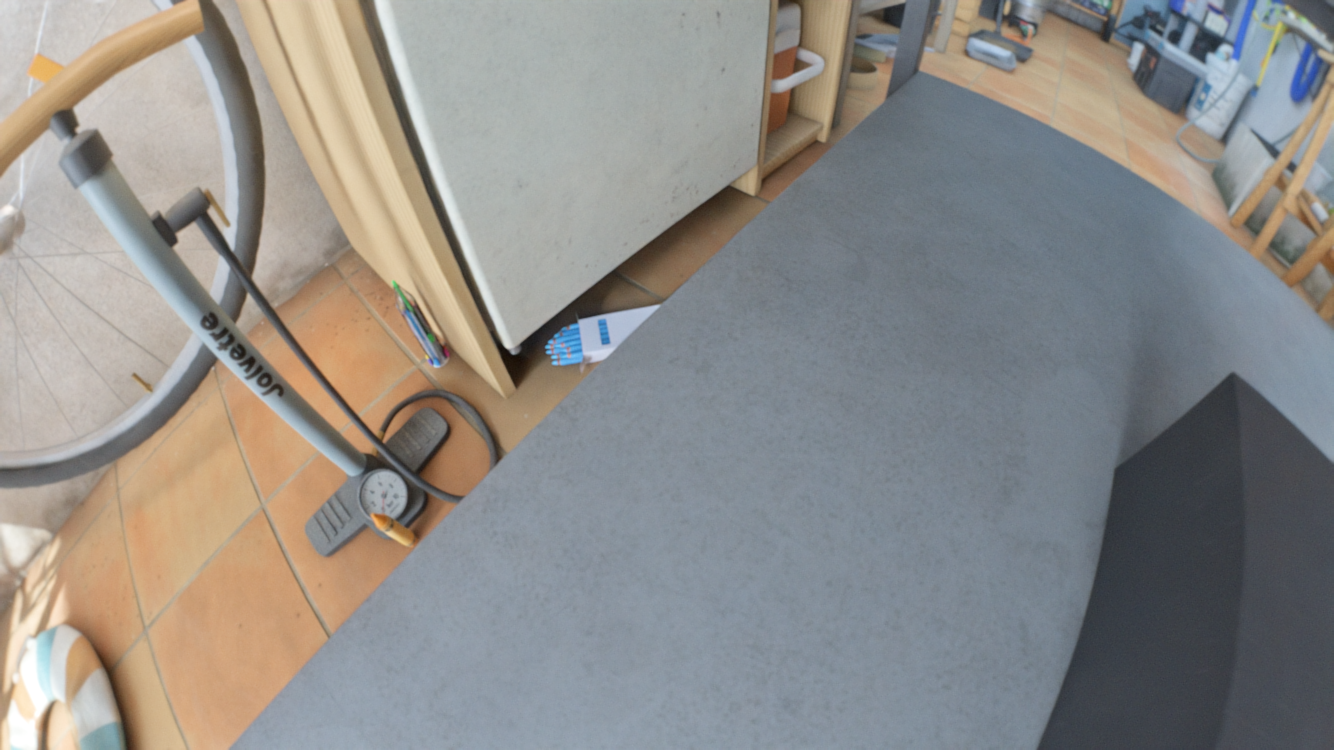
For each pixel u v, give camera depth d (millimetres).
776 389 350
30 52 195
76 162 146
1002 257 437
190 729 329
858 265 428
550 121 439
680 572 276
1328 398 287
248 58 510
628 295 739
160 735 310
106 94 341
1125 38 2629
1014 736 193
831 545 280
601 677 239
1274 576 102
